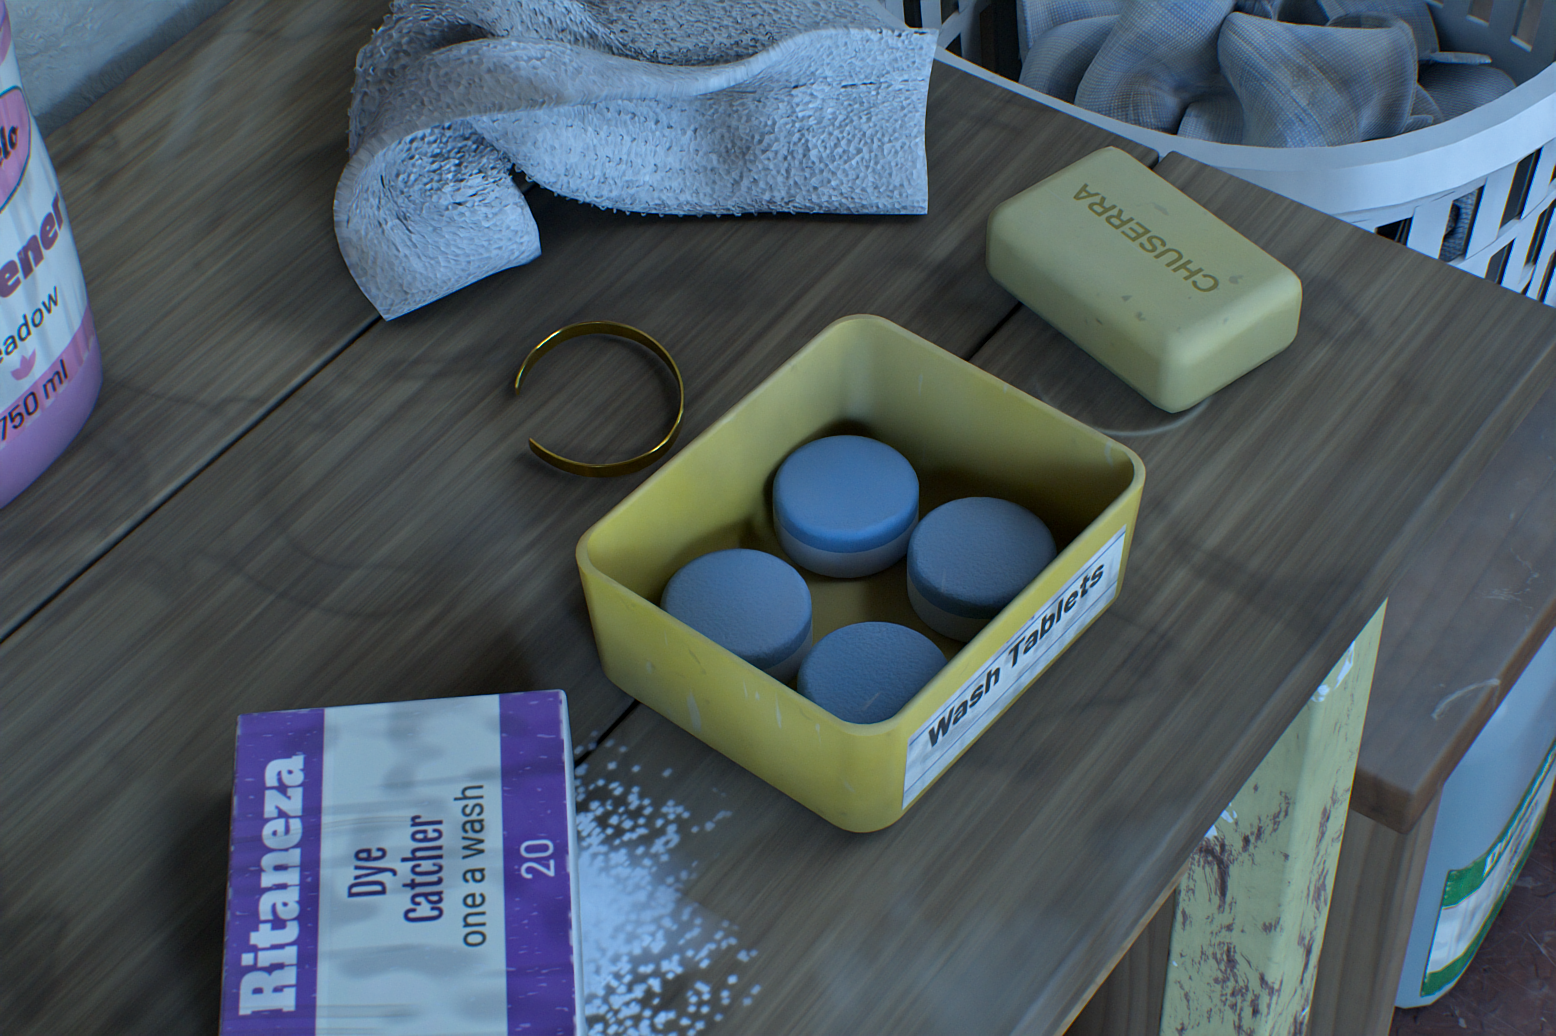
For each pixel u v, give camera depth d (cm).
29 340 83.7
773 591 80.1
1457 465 86.2
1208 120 122.7
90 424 88.3
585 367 89.6
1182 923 109.6
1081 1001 89.6
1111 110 122.4
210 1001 74.0
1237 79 120.7
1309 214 93.9
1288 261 92.4
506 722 76.0
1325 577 83.2
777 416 82.8
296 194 95.4
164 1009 73.8
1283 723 81.7
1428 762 116.8
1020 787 78.2
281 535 85.0
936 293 91.6
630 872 76.4
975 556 80.8
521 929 71.6
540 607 82.9
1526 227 117.6
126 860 77.1
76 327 86.0
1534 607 122.4
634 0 101.5
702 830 77.4
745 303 91.5
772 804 78.0
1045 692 80.5
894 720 73.4
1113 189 90.3
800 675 78.1
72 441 87.8
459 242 89.8
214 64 100.2
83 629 82.6
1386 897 132.4
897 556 82.9
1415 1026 161.7
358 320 91.2
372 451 87.3
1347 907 134.6
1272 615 82.2
